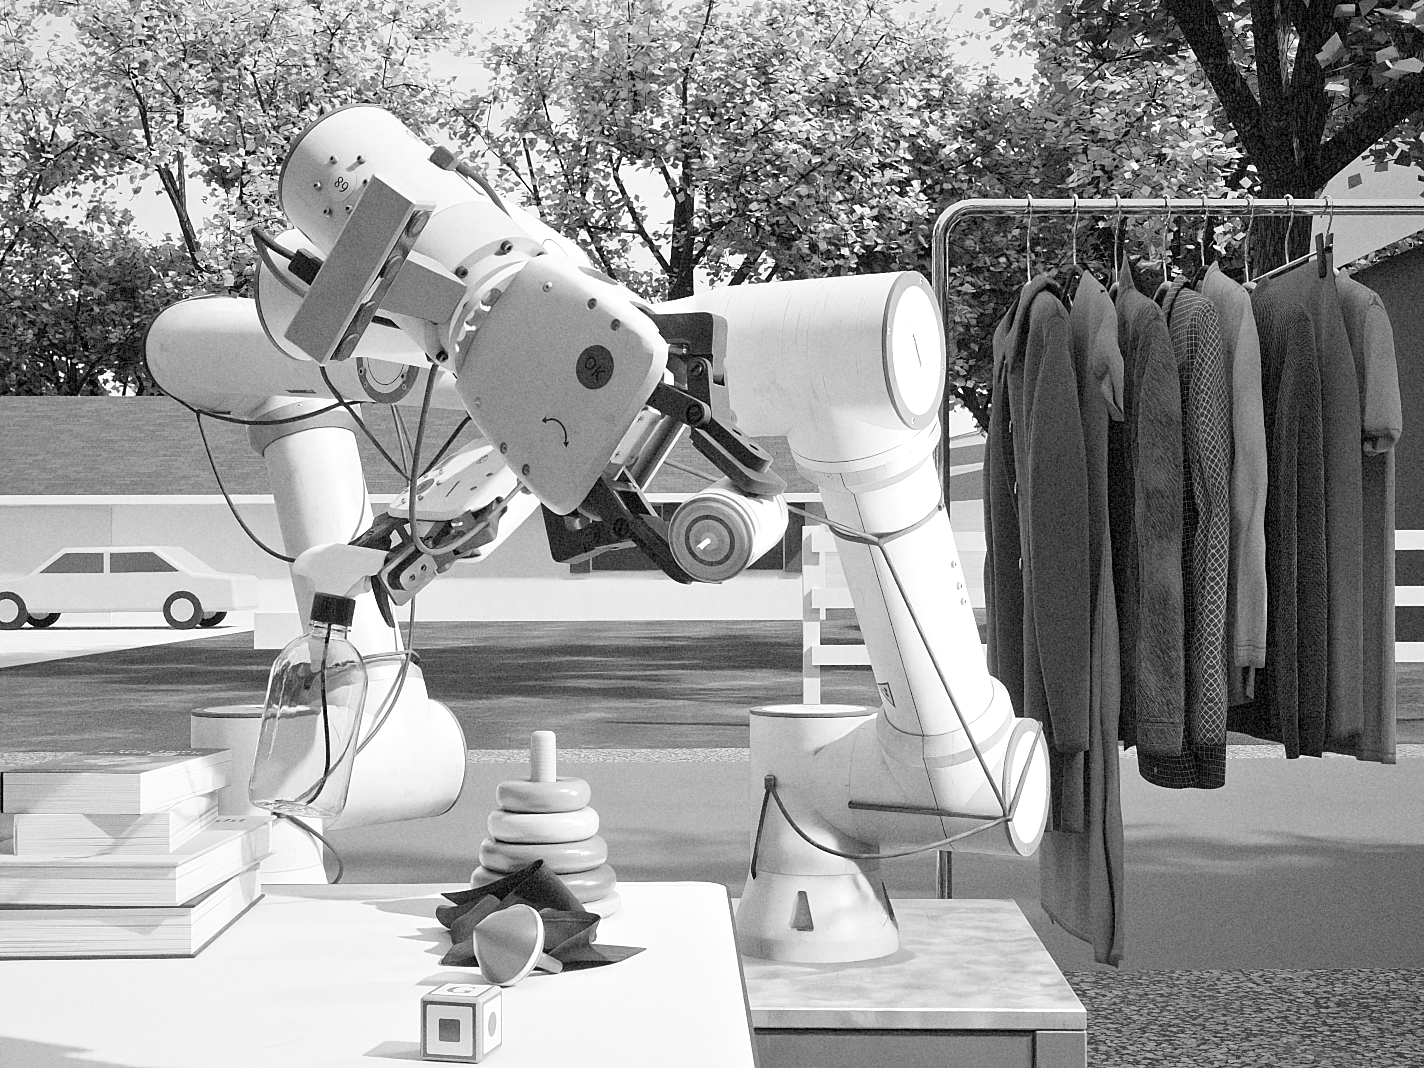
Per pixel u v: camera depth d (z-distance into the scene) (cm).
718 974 118.0
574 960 120.0
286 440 184.2
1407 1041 390.9
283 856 165.3
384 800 174.4
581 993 112.9
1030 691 260.6
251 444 187.2
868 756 159.7
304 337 85.9
